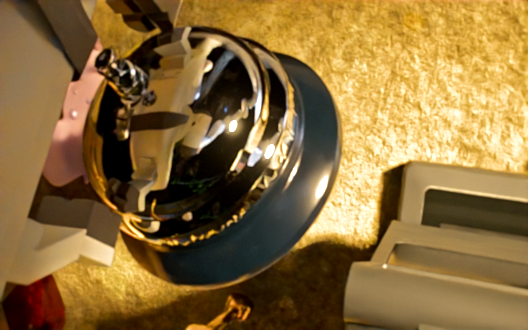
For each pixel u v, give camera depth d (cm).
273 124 16.9
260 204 17.2
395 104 30.6
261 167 16.6
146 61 17.4
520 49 28.6
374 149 31.0
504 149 29.1
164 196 16.3
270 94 17.2
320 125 18.3
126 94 16.6
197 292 34.7
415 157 30.4
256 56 17.6
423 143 30.2
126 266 36.0
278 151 16.8
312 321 32.6
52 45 13.0
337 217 31.8
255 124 16.5
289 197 17.5
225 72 16.5
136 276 35.9
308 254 32.4
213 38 17.4
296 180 17.6
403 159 30.6
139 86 16.6
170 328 35.4
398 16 30.3
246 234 17.5
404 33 30.2
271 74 17.7
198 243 17.7
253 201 16.9
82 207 16.2
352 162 31.4
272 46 32.4
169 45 17.5
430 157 30.2
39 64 12.7
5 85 11.9
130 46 35.1
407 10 30.1
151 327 35.8
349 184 31.5
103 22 35.5
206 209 16.6
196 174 16.0
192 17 33.7
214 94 16.2
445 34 29.6
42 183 37.6
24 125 12.4
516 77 28.7
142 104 16.5
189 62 16.8
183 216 16.8
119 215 17.2
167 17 19.1
